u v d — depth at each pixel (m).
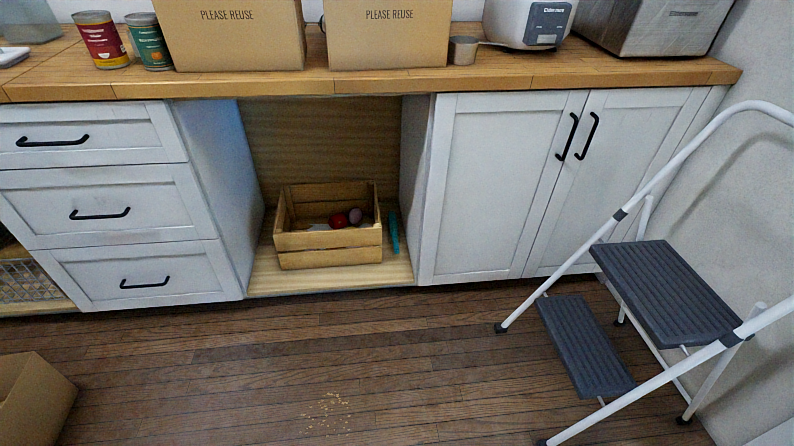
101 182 1.010
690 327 0.894
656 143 1.147
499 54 1.063
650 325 0.900
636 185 1.253
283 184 1.712
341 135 1.584
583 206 1.288
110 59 0.895
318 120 1.529
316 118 1.522
